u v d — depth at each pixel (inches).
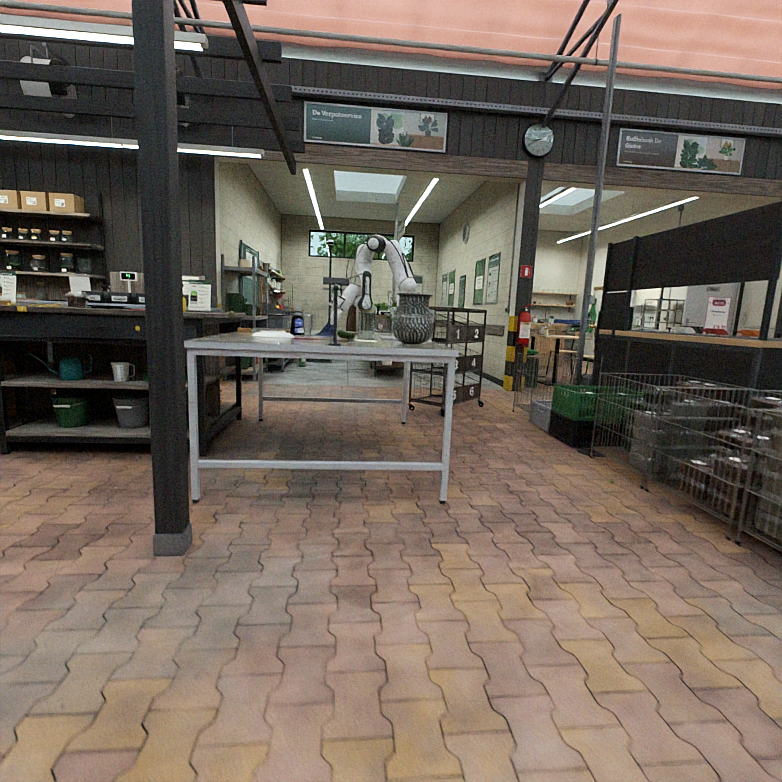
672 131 231.07
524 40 206.95
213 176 215.53
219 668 49.44
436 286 459.04
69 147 208.09
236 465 89.83
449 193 337.66
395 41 169.34
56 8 158.16
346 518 86.59
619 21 163.87
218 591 62.79
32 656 50.02
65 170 209.48
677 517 93.30
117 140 173.64
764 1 188.10
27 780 37.13
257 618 57.66
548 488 106.38
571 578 69.57
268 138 201.51
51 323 109.45
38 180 209.19
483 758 40.59
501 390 247.82
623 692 48.49
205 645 52.70
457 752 41.05
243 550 73.65
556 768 39.96
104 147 209.38
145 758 39.33
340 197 372.31
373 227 444.50
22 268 214.66
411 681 48.77
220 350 85.93
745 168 237.59
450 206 377.57
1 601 58.85
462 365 183.39
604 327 172.02
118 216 214.67
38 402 132.72
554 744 42.21
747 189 238.65
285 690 46.95
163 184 62.45
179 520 70.45
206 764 39.03
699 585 69.13
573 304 475.10
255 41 119.77
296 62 210.66
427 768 39.48
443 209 389.26
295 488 100.08
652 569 73.09
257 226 323.58
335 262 446.74
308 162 217.56
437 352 89.10
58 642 52.22
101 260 217.31
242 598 61.49
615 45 165.43
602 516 92.27
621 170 231.21
